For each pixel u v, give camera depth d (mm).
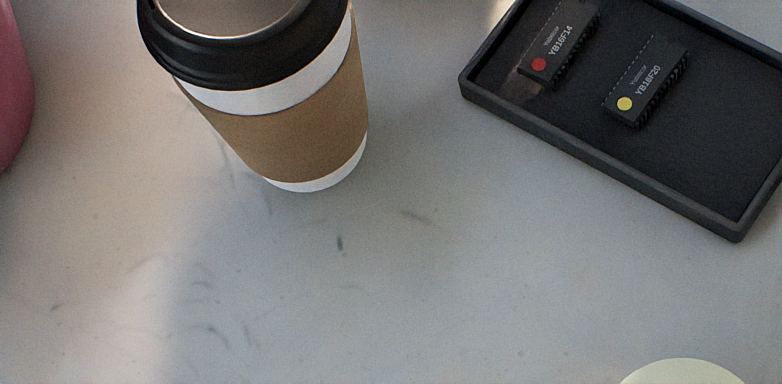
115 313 525
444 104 544
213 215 535
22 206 543
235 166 542
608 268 516
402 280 521
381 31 556
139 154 546
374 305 518
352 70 477
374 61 552
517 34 543
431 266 522
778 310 506
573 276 516
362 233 528
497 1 557
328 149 500
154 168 544
